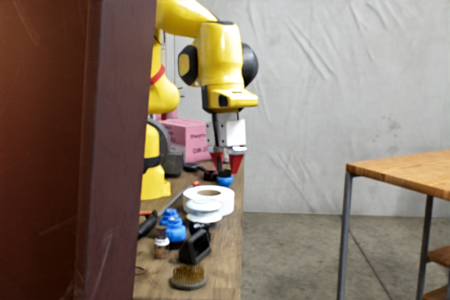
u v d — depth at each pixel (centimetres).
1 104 45.7
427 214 210.8
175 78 401.3
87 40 34.5
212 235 118.6
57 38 44.1
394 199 411.3
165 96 145.7
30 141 46.3
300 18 385.7
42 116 45.7
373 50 387.3
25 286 49.5
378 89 393.3
